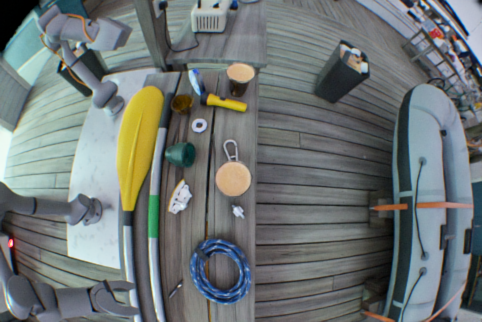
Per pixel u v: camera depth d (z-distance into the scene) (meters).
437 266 0.718
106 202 0.533
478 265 1.480
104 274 0.973
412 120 0.876
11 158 0.639
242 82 0.490
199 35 0.627
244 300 0.543
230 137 0.577
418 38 2.319
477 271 1.471
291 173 1.317
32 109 0.754
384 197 1.268
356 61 0.992
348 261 1.364
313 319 1.266
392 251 1.486
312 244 1.309
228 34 0.657
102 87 0.421
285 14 1.524
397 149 0.998
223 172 0.458
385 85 1.720
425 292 0.724
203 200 0.545
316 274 1.298
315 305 1.277
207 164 0.556
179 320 0.492
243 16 0.689
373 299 1.136
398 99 1.754
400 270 0.899
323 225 1.338
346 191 1.405
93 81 0.376
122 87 0.567
